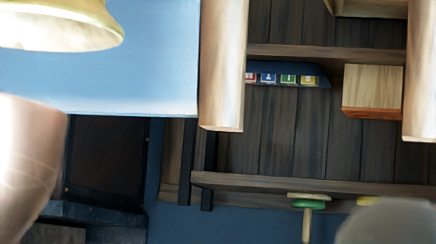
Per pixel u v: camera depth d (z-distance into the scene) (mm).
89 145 2671
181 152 3126
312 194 2833
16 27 522
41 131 284
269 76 2968
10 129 273
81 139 2613
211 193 3063
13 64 841
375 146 3016
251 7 3138
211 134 3082
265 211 3059
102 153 2770
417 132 751
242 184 2788
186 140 2831
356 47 2773
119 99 815
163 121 3152
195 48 786
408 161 2992
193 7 786
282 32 3110
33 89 837
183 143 2832
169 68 795
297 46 2804
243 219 3069
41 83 835
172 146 3134
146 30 803
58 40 524
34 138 282
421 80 749
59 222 3159
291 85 3031
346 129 3038
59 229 2859
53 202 2451
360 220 117
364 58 2765
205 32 785
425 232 114
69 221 3025
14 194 279
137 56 806
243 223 3067
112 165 2853
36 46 529
